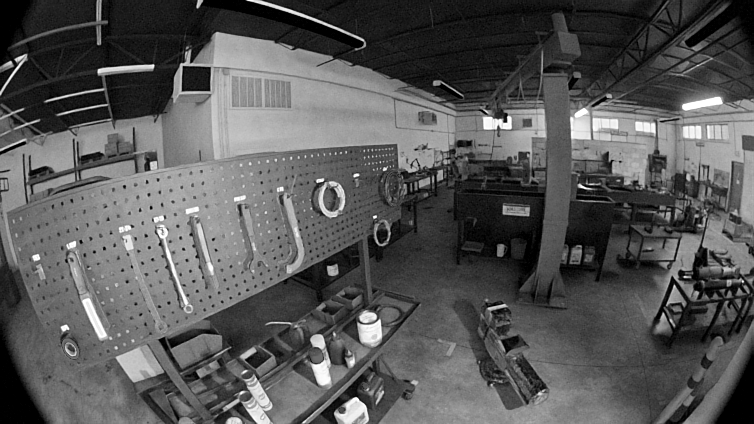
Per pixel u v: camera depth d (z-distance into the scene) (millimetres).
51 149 2900
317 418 1248
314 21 2451
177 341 957
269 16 2018
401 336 2396
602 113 9510
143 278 484
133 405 870
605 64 4507
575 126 10671
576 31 2731
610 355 1363
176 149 5710
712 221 2542
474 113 13924
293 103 5039
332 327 1310
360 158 1375
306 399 823
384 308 1524
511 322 1752
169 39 2625
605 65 4594
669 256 2122
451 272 3678
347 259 3960
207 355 965
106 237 388
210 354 982
